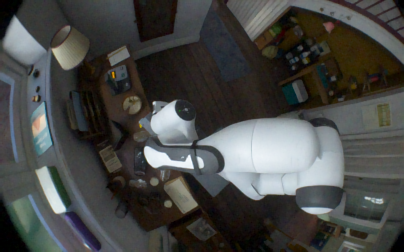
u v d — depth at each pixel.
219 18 1.914
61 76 0.385
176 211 0.669
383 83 0.623
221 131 0.260
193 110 0.381
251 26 1.884
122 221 0.471
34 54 0.169
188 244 0.943
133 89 0.677
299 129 0.172
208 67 1.726
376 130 0.664
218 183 0.792
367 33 0.457
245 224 1.634
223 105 1.728
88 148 0.519
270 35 1.728
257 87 1.951
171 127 0.384
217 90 1.726
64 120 0.374
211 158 0.224
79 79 0.555
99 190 0.449
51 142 0.250
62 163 0.267
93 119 0.508
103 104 0.610
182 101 0.371
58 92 0.353
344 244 1.368
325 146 0.183
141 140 0.663
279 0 1.179
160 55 1.537
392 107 0.411
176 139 0.354
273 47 1.905
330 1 0.624
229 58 1.848
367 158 0.600
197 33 1.544
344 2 0.481
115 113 0.631
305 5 0.941
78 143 0.442
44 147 0.230
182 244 0.772
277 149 0.180
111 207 0.463
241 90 1.850
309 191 0.165
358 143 0.872
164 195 0.663
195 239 0.973
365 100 0.756
